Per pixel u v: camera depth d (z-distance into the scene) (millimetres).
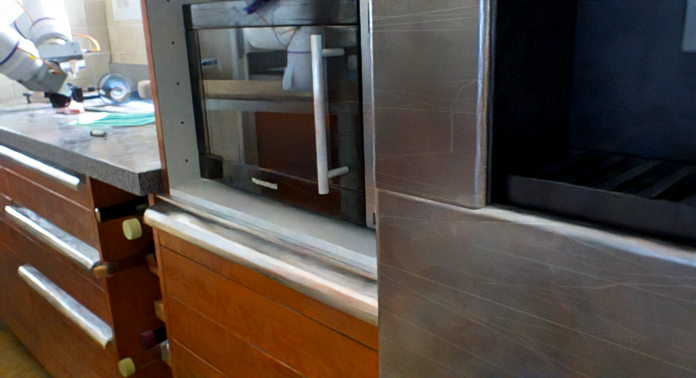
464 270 347
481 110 316
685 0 321
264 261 738
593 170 323
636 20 341
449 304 362
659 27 333
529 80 337
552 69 354
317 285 668
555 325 312
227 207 847
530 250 312
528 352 328
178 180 974
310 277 680
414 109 347
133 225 1022
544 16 336
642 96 347
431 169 348
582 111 375
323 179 673
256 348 834
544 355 321
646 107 347
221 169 907
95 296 1289
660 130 345
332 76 684
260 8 751
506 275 327
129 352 1286
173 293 994
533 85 341
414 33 335
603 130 368
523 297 322
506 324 334
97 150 1128
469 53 312
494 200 332
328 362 716
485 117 317
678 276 261
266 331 804
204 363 968
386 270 395
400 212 374
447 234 351
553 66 354
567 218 301
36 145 1285
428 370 388
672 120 339
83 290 1341
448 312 364
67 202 1283
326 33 676
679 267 260
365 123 663
